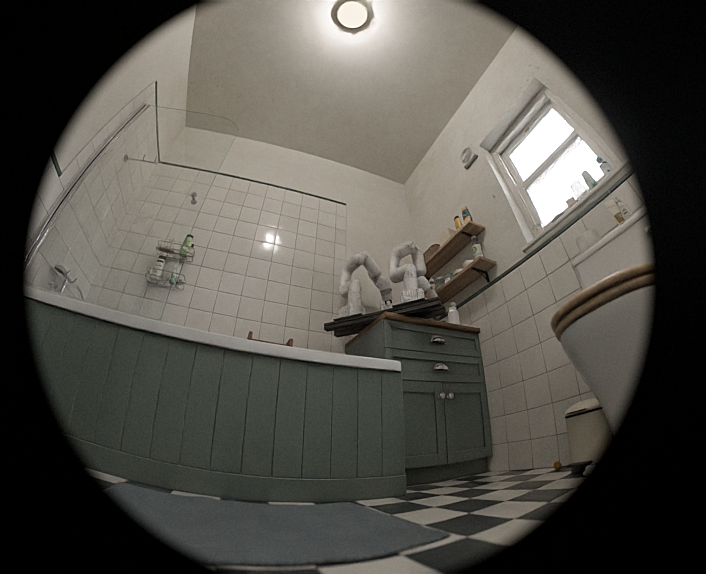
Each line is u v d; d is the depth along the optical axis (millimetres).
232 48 1795
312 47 1841
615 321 396
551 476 760
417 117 2378
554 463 886
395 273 1684
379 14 1584
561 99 1184
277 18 1610
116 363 782
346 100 2271
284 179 2480
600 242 826
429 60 1884
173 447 734
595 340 438
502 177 1779
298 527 497
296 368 1021
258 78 2061
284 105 2309
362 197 2724
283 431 892
